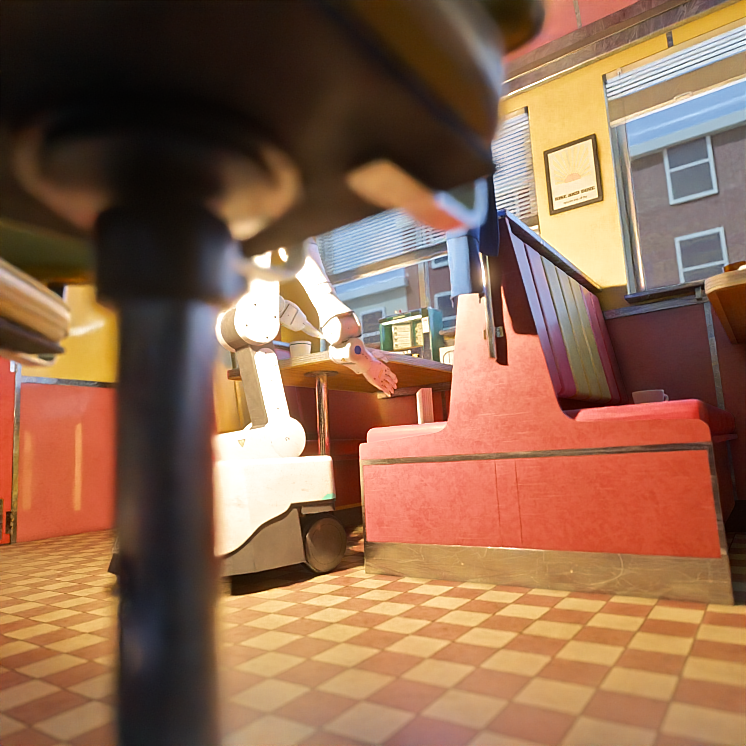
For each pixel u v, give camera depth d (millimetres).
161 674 306
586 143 2602
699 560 1281
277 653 1105
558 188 2661
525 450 1533
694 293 2307
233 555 1613
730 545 1909
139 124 303
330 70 294
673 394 2322
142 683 304
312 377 2436
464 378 1655
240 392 2938
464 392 1651
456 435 1655
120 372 333
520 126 2872
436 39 306
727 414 1905
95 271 333
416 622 1253
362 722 800
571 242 2612
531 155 2786
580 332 2035
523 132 2815
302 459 1815
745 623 1122
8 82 289
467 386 1647
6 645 1262
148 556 313
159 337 331
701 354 2276
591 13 2616
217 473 347
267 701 888
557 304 1880
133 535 316
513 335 1578
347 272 3374
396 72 302
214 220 349
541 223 2702
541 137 2736
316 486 1815
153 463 320
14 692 986
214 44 271
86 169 325
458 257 1513
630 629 1125
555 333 1757
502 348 1594
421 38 301
